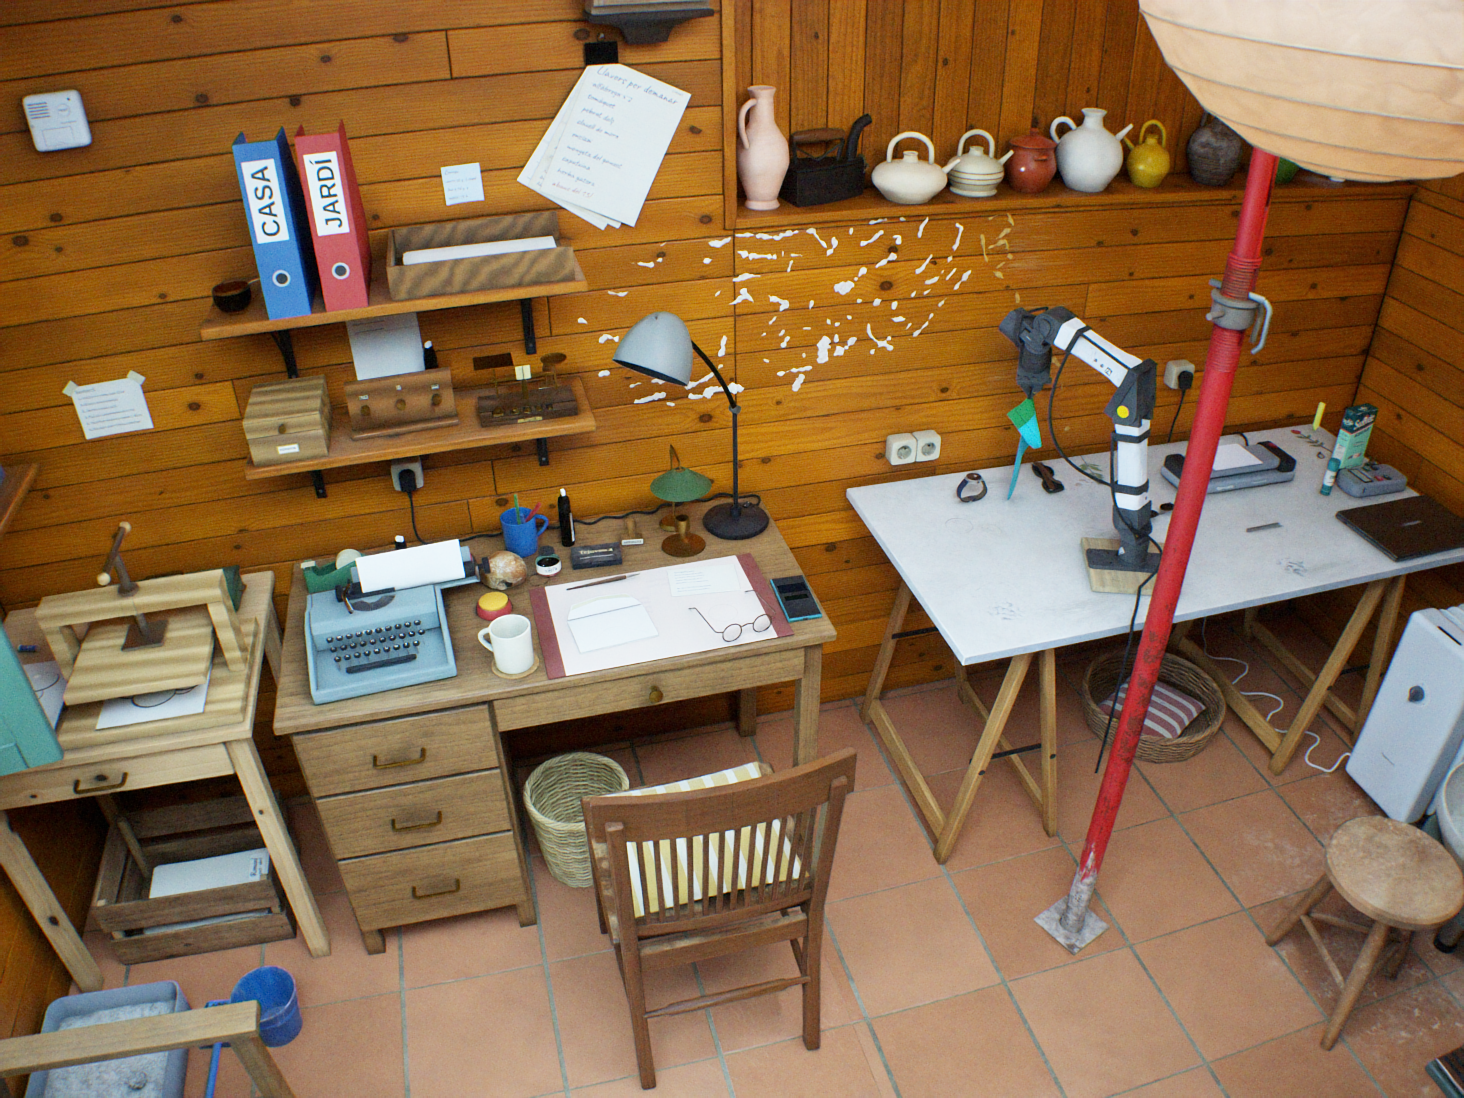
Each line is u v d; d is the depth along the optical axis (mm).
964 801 2516
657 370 2002
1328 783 2807
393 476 2368
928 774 2896
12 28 1728
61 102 1788
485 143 2070
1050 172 2421
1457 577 2753
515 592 2328
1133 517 2300
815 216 2313
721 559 2416
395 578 2181
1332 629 3276
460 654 2152
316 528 2431
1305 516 2586
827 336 2498
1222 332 1618
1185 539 1827
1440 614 2426
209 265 2053
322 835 2731
